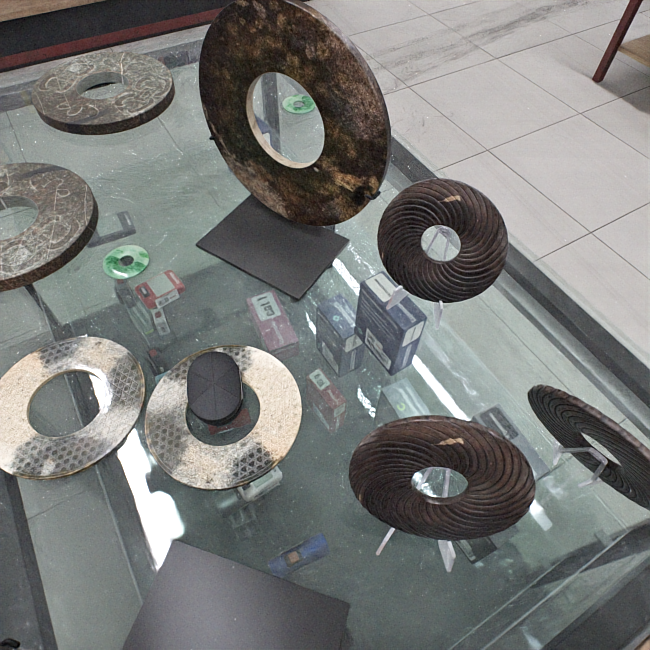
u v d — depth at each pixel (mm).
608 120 2351
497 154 2177
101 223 807
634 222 1944
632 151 2213
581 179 2090
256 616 348
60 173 602
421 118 2325
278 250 552
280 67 432
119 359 467
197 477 405
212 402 418
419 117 2329
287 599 355
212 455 416
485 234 441
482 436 301
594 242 1874
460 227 448
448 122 2311
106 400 442
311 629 345
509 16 2968
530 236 1885
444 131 2268
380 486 343
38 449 415
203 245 554
